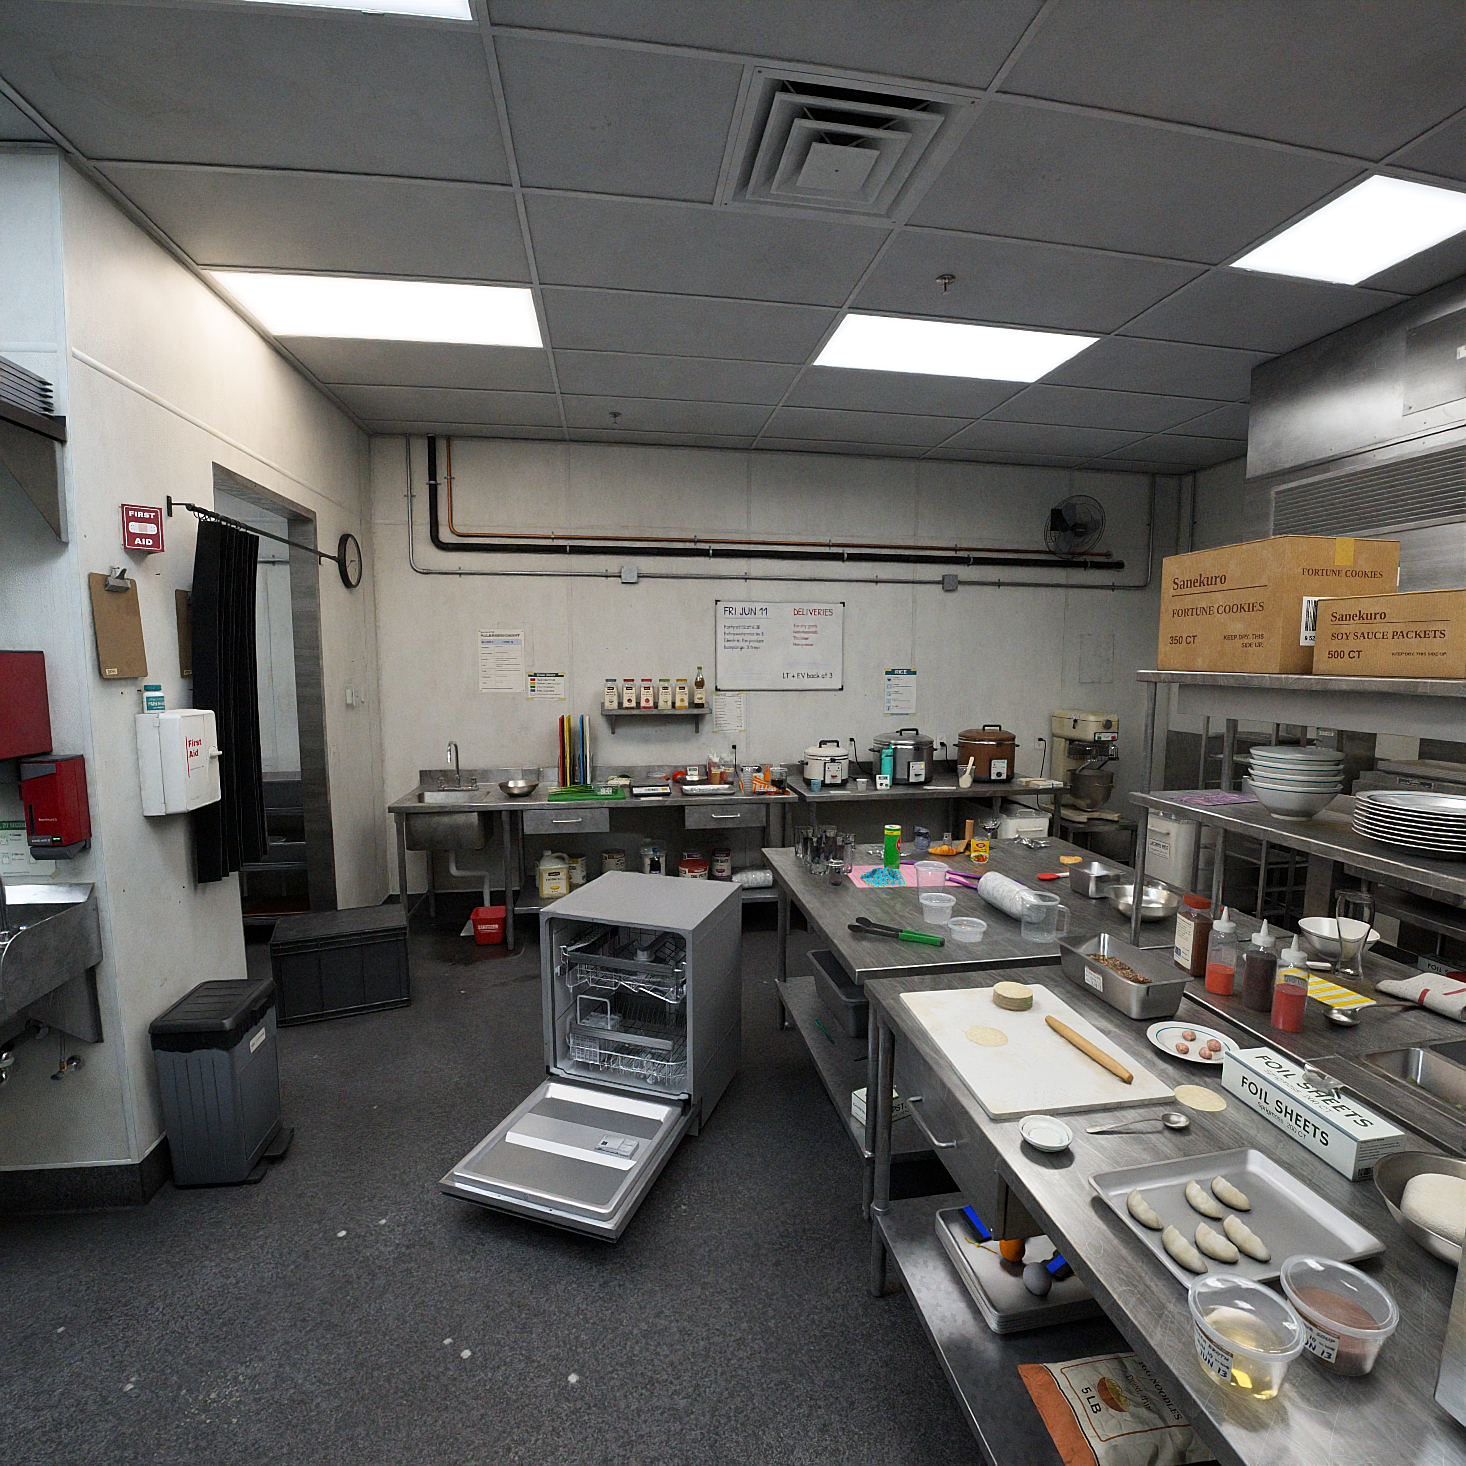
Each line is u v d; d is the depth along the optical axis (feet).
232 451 9.711
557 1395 5.629
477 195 7.385
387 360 11.582
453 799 15.460
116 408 7.324
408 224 7.872
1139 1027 5.542
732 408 13.960
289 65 5.615
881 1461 5.139
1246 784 6.796
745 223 7.915
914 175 7.065
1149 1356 2.913
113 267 7.214
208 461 9.112
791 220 7.853
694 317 10.176
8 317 6.466
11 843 6.942
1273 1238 3.435
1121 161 6.770
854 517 17.267
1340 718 5.056
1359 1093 4.621
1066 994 6.115
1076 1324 5.315
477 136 6.515
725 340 10.927
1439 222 7.425
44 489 6.430
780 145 6.701
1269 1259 3.276
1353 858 4.681
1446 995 5.812
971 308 9.840
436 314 9.981
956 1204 6.581
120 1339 5.945
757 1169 8.310
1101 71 5.689
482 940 14.824
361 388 12.779
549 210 7.660
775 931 15.743
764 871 15.888
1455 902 10.121
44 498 6.432
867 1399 5.611
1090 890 8.970
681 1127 8.257
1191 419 14.141
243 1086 7.872
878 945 7.545
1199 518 17.968
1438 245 7.848
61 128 6.168
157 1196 7.652
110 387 7.223
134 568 7.648
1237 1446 2.480
